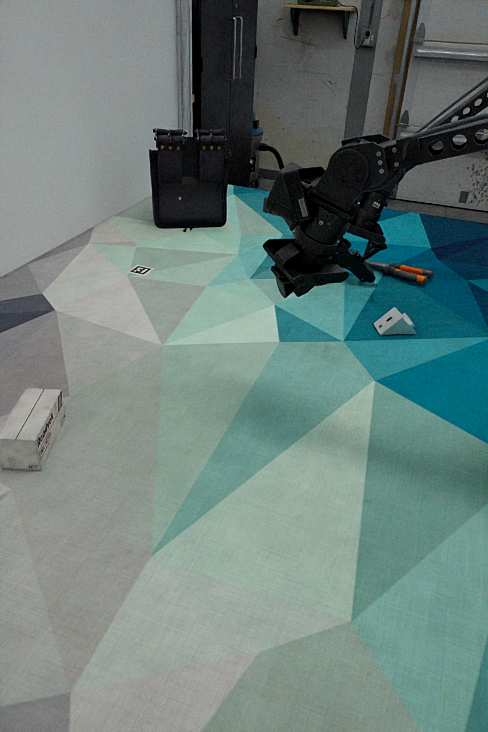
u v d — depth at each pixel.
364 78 4.444
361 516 0.838
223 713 0.605
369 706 0.617
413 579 0.752
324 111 4.666
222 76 3.468
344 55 4.419
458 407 1.072
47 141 1.494
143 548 0.775
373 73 4.414
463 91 4.204
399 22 4.196
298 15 4.366
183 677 0.634
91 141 1.665
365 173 0.758
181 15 1.942
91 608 0.698
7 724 0.588
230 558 0.767
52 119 1.493
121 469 0.898
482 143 0.741
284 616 0.700
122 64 1.722
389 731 0.598
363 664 0.655
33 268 1.501
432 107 4.321
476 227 1.916
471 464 0.942
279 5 4.400
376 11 4.203
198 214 1.770
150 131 1.955
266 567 0.758
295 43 4.492
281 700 0.618
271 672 0.643
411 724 0.604
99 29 1.588
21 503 0.832
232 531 0.805
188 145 1.663
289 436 0.981
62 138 1.546
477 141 0.741
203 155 1.661
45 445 0.900
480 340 1.285
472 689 0.638
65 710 0.601
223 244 1.698
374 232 1.437
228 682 0.632
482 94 1.235
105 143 1.731
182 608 0.703
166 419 1.005
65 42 1.475
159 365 1.146
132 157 1.887
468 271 1.606
